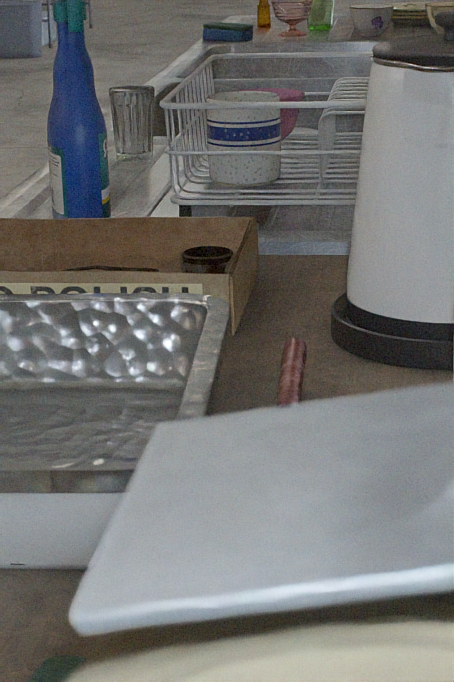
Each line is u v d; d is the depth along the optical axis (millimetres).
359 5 3246
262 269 1354
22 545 773
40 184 1755
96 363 1042
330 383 1051
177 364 1037
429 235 1056
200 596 190
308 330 1172
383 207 1076
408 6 3515
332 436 236
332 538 199
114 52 10864
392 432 232
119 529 217
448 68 1014
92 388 1040
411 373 1067
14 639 713
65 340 1041
